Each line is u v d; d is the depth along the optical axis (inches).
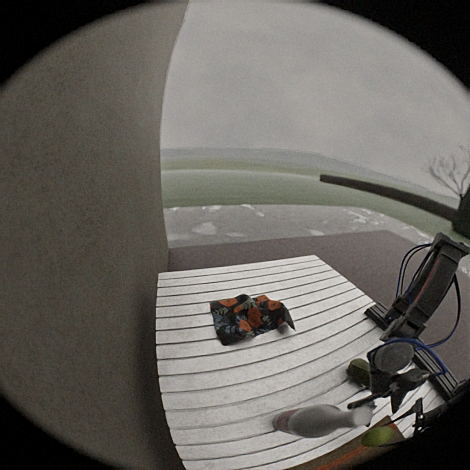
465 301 34.21
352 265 81.51
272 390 10.91
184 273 29.42
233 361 14.49
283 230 126.71
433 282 7.24
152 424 7.93
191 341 16.87
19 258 4.37
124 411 6.29
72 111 6.23
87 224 12.46
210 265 80.18
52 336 5.06
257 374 12.89
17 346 2.18
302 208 203.37
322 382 10.99
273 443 4.59
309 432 3.20
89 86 6.21
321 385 10.65
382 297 55.75
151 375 17.35
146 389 13.21
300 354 14.97
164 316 19.97
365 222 166.30
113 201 19.01
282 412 7.77
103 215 16.04
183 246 96.90
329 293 24.82
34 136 3.87
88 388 5.04
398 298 14.84
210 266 79.39
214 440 5.18
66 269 8.68
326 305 22.30
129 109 18.58
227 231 120.62
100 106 9.94
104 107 10.83
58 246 8.08
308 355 14.70
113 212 19.07
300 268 31.95
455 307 34.87
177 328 18.41
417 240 122.81
